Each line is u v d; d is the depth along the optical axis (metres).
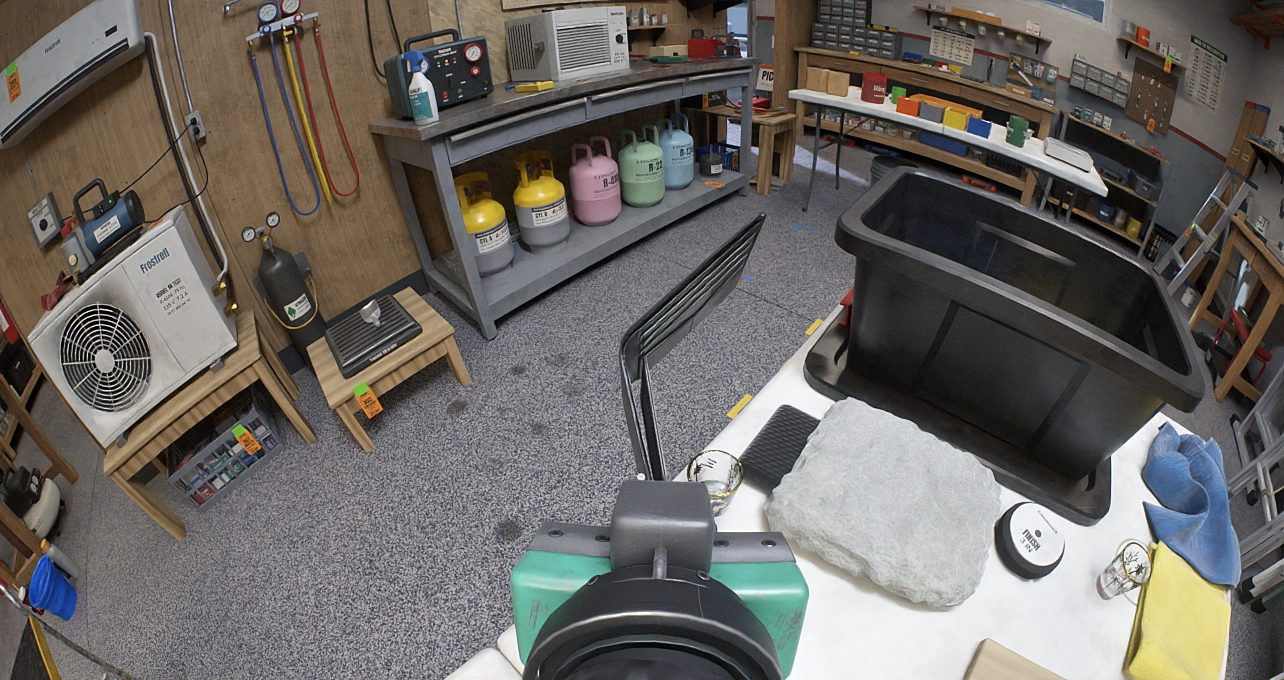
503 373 1.633
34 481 0.605
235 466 1.188
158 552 0.876
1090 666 0.202
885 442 0.389
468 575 1.029
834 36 3.485
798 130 4.060
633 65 1.965
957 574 0.280
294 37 1.097
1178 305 1.771
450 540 1.108
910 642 0.277
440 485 1.251
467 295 1.804
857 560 0.317
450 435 1.406
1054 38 2.237
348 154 1.518
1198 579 0.191
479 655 0.293
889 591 0.316
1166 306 0.282
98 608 0.567
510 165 2.173
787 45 3.527
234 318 1.193
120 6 0.390
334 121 1.404
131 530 0.901
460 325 1.880
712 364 1.623
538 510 1.191
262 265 1.290
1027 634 0.251
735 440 0.459
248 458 1.235
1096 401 0.288
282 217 1.398
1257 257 0.851
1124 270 0.366
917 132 3.704
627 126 2.646
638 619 0.074
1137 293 0.354
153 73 0.681
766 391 0.511
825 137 3.915
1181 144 1.744
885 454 0.378
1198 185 1.749
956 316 0.372
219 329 1.020
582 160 2.015
